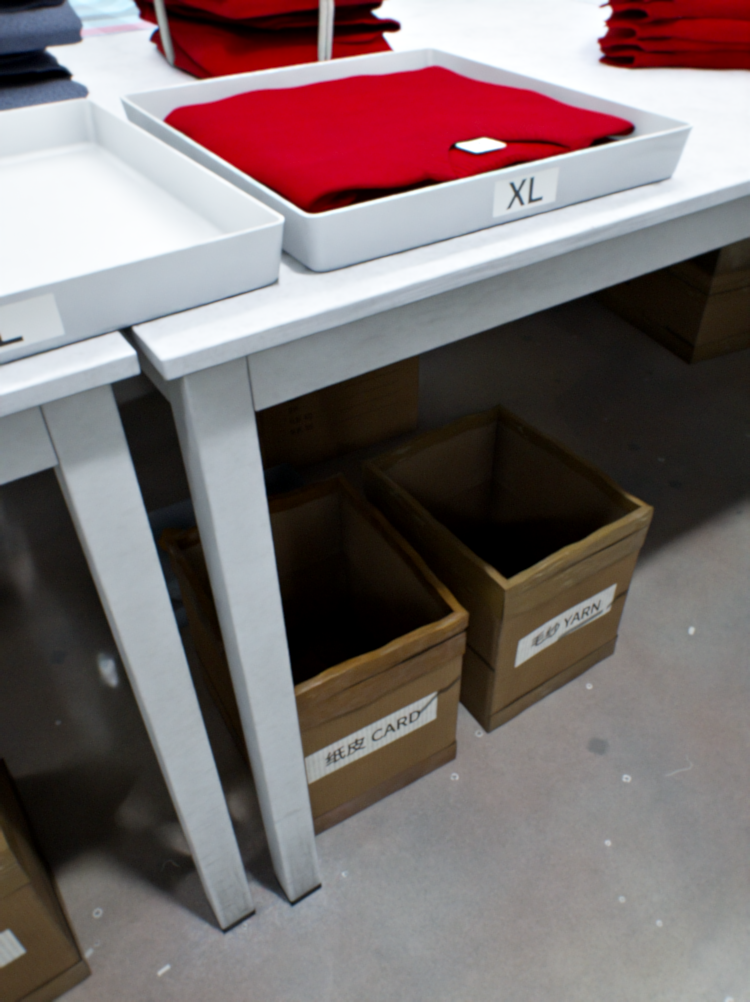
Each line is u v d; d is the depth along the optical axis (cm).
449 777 128.5
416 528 126.3
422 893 114.5
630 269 78.3
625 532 122.8
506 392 215.0
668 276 222.3
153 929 111.2
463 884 115.4
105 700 140.7
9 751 133.2
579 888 114.7
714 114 95.5
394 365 186.3
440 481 147.6
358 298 59.5
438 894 114.4
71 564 167.0
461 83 90.3
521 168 66.6
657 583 160.5
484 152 73.2
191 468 65.1
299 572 138.9
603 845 119.5
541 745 132.7
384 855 118.9
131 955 108.7
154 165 75.7
